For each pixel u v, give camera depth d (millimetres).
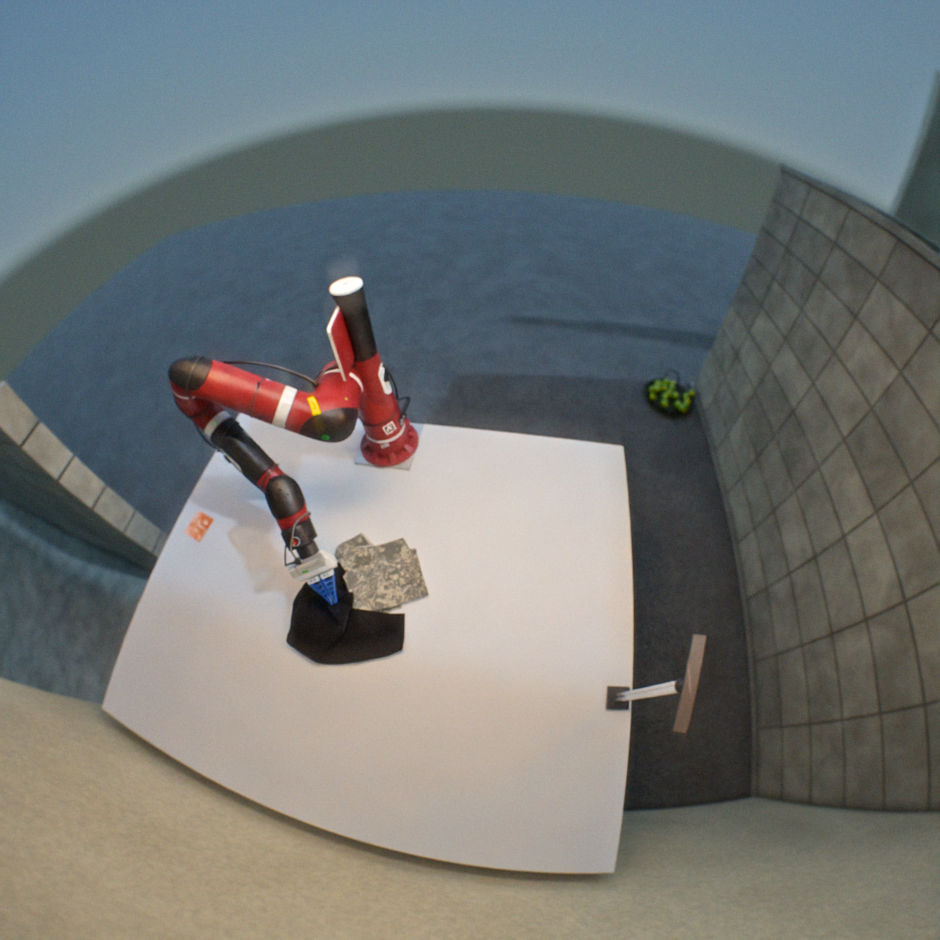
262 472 938
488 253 4327
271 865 435
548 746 761
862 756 687
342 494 1202
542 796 687
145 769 588
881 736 648
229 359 3214
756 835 682
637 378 2854
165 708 761
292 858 492
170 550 1069
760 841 627
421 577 1031
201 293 4338
